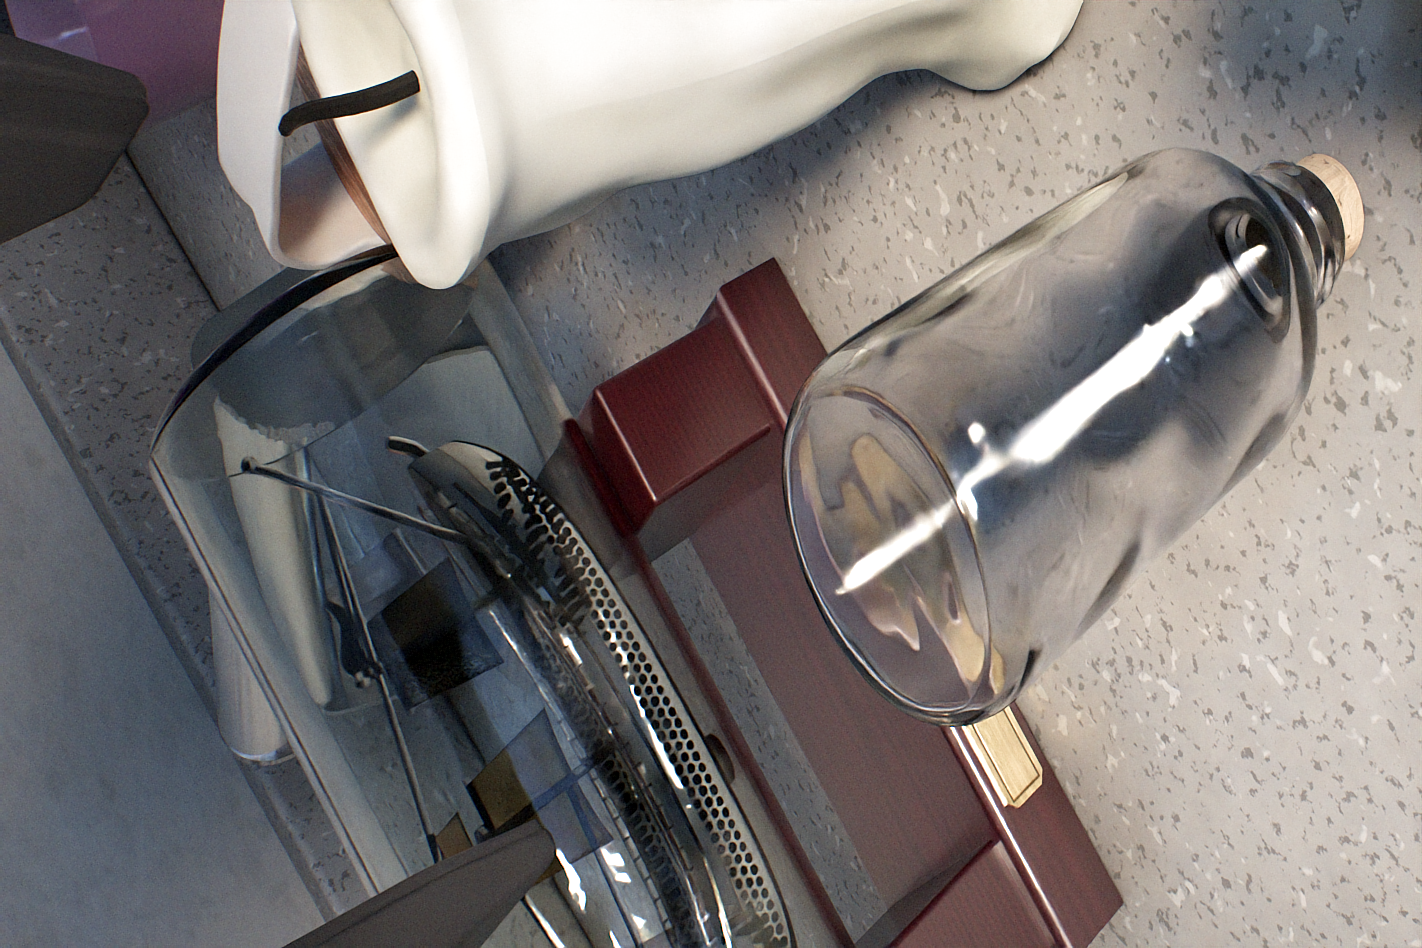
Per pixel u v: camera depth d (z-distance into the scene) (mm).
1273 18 245
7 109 135
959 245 308
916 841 351
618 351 403
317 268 379
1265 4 245
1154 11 259
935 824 344
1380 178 242
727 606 372
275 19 321
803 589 348
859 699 348
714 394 331
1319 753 289
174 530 532
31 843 489
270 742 468
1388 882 288
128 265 564
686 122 213
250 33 329
